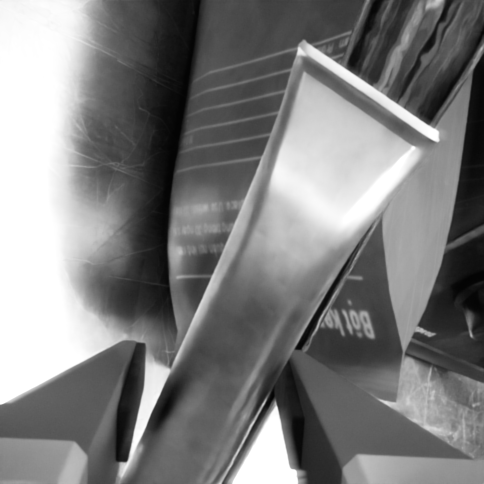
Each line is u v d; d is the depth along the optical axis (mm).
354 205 116
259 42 359
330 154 117
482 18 150
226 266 122
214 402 129
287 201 117
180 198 385
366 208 117
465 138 364
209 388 128
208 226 369
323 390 128
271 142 119
